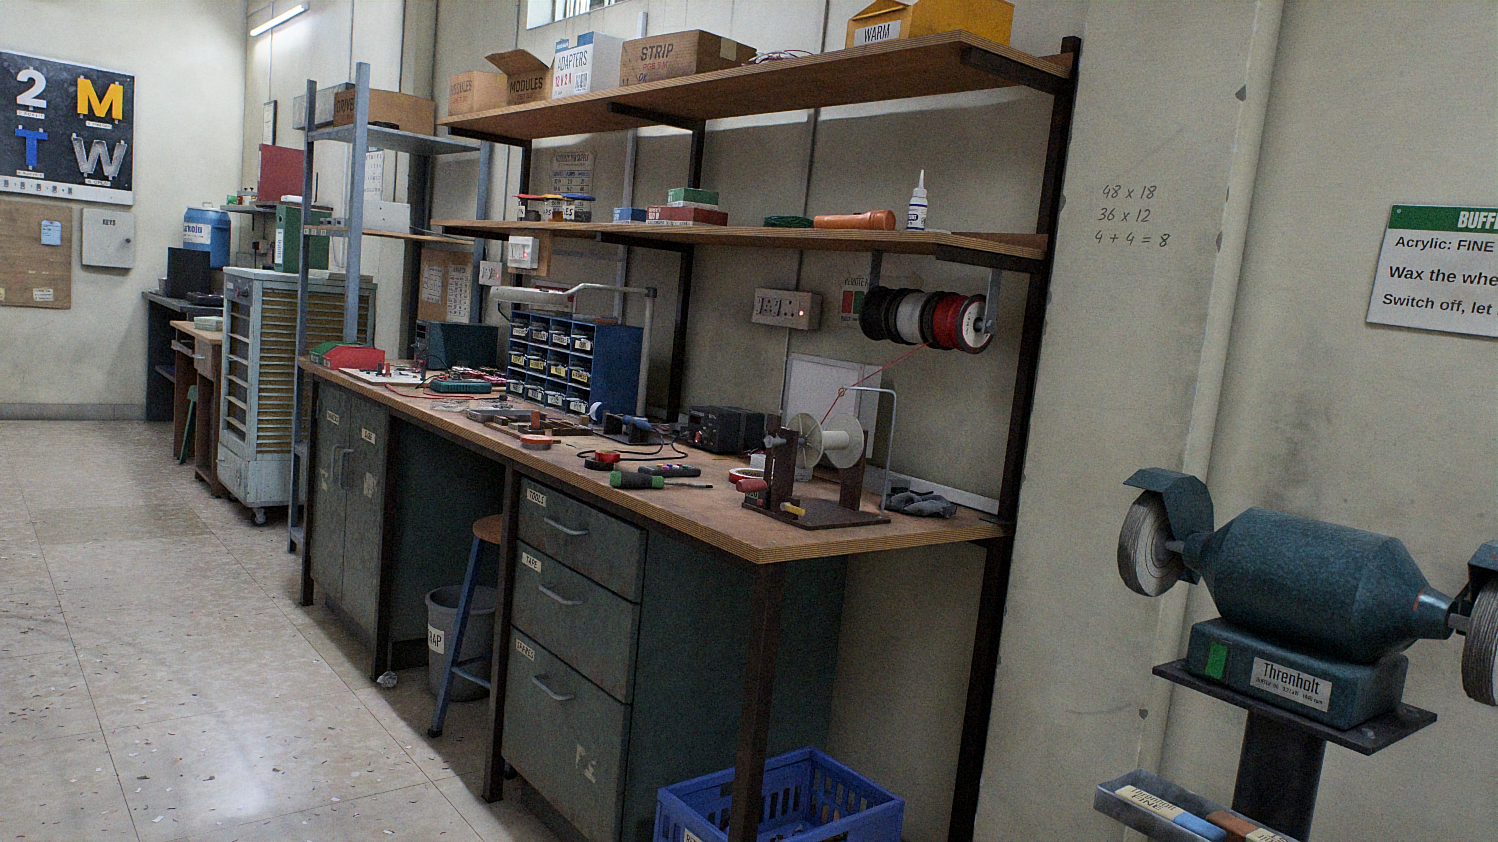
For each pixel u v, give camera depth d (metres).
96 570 3.685
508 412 2.608
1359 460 1.499
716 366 2.719
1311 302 1.550
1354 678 1.103
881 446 2.250
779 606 1.599
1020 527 1.868
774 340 2.533
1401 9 1.454
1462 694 1.400
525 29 3.576
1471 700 1.391
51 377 6.333
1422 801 1.438
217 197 6.734
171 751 2.457
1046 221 1.862
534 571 2.224
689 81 2.211
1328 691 1.120
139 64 6.347
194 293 5.746
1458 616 1.090
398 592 3.013
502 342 3.729
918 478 2.166
